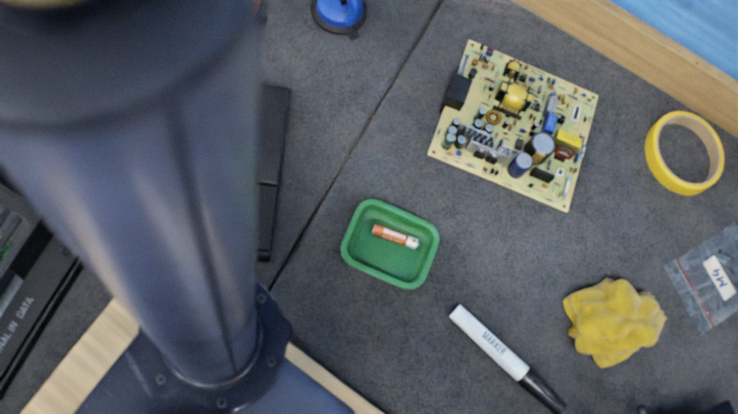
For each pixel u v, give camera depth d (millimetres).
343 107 731
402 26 769
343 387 633
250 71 116
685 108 799
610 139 770
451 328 683
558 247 724
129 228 132
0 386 586
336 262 684
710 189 774
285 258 679
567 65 789
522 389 677
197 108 102
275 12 750
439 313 685
